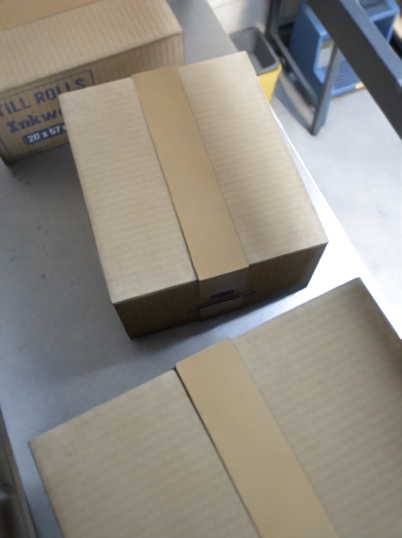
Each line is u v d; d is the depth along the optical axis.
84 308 0.626
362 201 2.580
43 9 0.637
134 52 0.626
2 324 0.618
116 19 0.633
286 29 2.759
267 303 0.629
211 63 0.608
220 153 0.562
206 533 0.384
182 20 0.799
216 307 0.594
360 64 0.472
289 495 0.393
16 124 0.645
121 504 0.391
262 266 0.525
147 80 0.597
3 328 0.617
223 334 0.615
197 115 0.580
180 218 0.531
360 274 0.644
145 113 0.580
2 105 0.611
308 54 2.590
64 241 0.659
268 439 0.408
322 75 2.588
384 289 2.408
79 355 0.605
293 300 0.631
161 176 0.550
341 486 0.396
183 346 0.609
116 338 0.613
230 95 0.591
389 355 0.434
